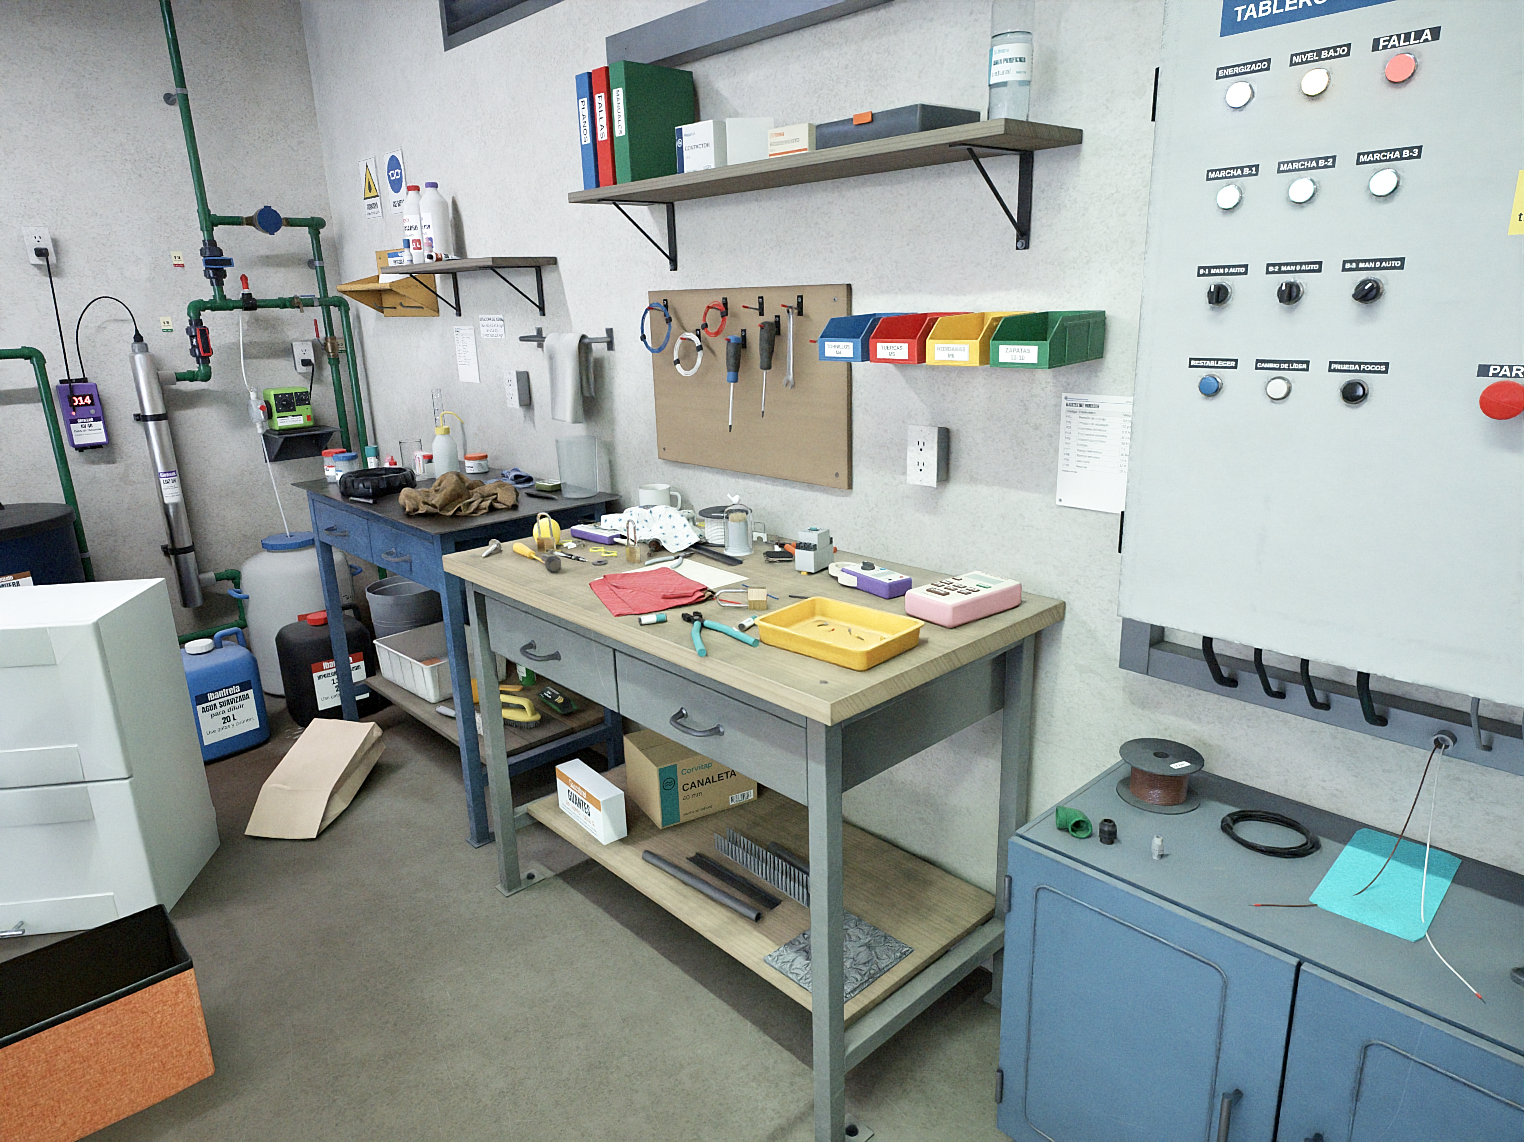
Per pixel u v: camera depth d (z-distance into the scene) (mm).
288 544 3579
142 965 1992
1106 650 1716
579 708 2948
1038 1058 1502
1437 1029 1071
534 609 1997
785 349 2112
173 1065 1829
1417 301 1050
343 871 2534
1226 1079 1272
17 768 2207
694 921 1934
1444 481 1066
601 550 2193
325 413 3901
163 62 3337
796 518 2225
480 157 2895
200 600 3623
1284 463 1181
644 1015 1993
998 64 1500
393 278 3241
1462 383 1036
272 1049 1940
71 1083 1723
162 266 3440
